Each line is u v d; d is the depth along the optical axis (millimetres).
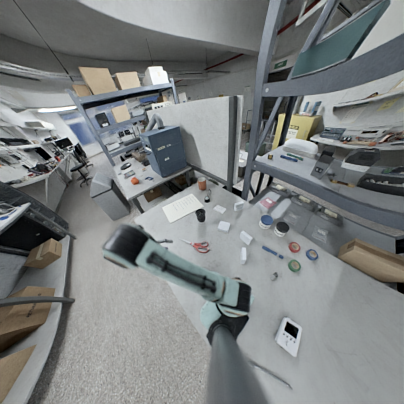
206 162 1165
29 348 859
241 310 241
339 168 662
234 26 2111
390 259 526
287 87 437
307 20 2526
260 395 53
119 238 170
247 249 667
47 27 2199
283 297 478
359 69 316
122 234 175
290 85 426
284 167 724
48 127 3933
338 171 639
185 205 979
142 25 1465
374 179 523
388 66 296
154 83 1519
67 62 2755
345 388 304
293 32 2688
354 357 332
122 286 1310
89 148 6193
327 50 431
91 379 796
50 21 2115
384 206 419
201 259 664
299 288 487
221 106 694
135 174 1372
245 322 311
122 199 2061
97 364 840
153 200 2057
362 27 386
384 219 413
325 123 1707
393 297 412
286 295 480
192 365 794
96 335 972
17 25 2216
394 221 399
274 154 874
